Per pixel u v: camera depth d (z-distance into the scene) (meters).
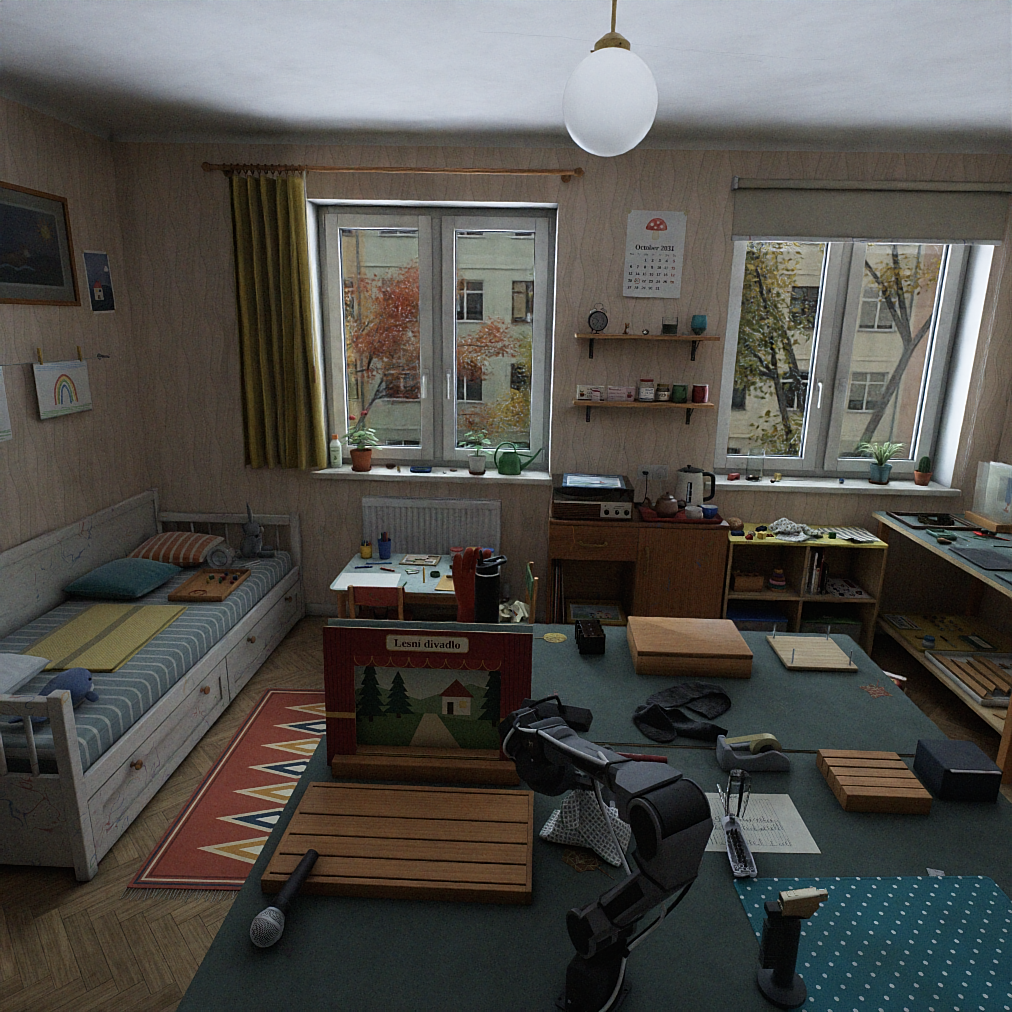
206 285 3.689
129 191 3.585
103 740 2.259
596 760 0.907
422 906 1.165
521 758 1.112
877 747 1.635
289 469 3.924
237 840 2.334
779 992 1.015
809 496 3.855
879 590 3.596
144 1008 1.769
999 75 2.483
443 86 2.725
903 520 3.519
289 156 3.516
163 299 3.715
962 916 1.166
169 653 2.714
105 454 3.557
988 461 3.771
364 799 1.380
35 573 3.017
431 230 3.757
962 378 3.732
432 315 3.879
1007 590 2.664
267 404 3.665
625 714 1.751
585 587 4.014
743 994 1.024
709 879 1.235
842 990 1.031
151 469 3.953
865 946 1.105
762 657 2.068
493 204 3.610
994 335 3.608
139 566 3.302
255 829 2.386
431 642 1.445
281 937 1.102
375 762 1.476
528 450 4.043
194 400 3.845
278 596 3.680
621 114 1.741
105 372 3.538
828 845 1.322
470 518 3.857
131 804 2.384
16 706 2.015
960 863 1.284
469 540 3.885
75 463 3.329
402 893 1.176
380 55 2.418
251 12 2.097
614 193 3.504
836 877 1.243
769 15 2.043
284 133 3.463
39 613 3.048
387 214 3.756
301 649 3.697
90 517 3.372
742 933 1.127
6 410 2.835
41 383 3.026
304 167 3.399
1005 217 3.466
